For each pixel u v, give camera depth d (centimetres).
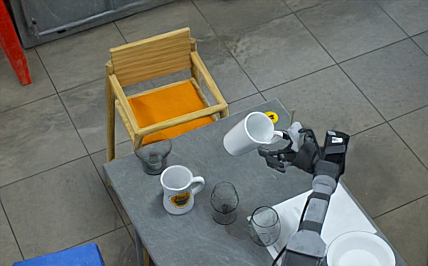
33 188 332.7
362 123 353.7
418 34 391.0
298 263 173.7
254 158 248.7
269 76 373.5
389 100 362.5
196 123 280.6
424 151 342.8
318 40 389.0
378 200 326.3
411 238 314.1
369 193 328.7
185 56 287.1
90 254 257.3
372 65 377.3
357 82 370.2
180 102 287.3
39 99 365.9
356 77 372.3
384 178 333.6
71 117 358.4
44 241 315.5
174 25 397.5
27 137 351.0
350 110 358.8
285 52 383.8
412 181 332.4
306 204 187.6
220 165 247.1
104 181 334.6
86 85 371.3
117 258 310.0
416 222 319.0
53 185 333.6
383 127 352.0
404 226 317.8
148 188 241.6
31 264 255.1
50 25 386.3
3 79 374.6
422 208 323.4
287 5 406.3
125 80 284.1
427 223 318.6
